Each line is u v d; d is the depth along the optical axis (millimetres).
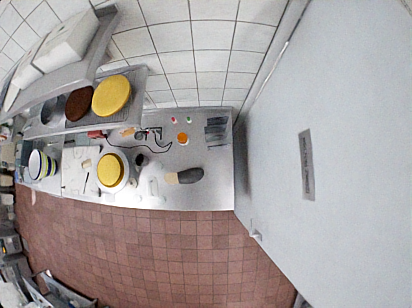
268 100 756
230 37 483
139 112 593
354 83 219
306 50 370
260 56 576
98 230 1804
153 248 1789
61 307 800
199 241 1817
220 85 820
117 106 553
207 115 1136
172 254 1780
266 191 814
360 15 123
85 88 573
